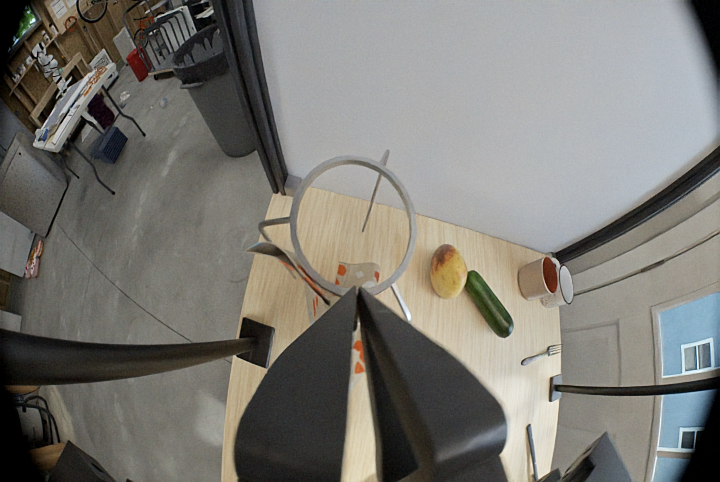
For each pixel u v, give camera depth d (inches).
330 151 11.65
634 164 4.65
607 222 9.49
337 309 2.73
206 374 29.88
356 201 15.41
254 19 5.27
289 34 6.03
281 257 6.42
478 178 10.97
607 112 4.12
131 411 19.82
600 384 10.91
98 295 25.69
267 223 5.57
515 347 13.10
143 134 45.19
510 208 12.48
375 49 6.35
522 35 4.17
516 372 12.31
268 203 45.35
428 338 2.15
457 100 7.35
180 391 26.73
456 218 15.27
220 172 46.11
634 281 9.54
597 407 9.97
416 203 14.67
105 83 48.67
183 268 36.13
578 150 6.53
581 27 2.67
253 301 11.74
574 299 19.38
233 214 42.92
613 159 5.50
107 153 35.45
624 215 7.82
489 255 15.74
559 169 8.09
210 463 22.59
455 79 6.60
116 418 16.82
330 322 2.36
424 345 2.02
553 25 3.29
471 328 13.27
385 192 14.26
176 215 39.83
